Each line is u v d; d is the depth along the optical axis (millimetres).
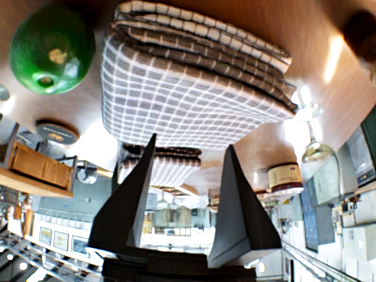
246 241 97
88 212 4010
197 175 614
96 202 4050
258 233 97
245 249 96
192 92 140
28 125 313
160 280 73
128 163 292
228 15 148
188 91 140
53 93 133
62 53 109
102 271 75
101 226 84
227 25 152
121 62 112
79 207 4153
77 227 3808
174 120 182
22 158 759
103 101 168
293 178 495
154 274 80
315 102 258
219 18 151
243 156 462
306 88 231
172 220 10962
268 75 149
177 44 123
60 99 249
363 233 1874
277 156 466
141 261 97
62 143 373
